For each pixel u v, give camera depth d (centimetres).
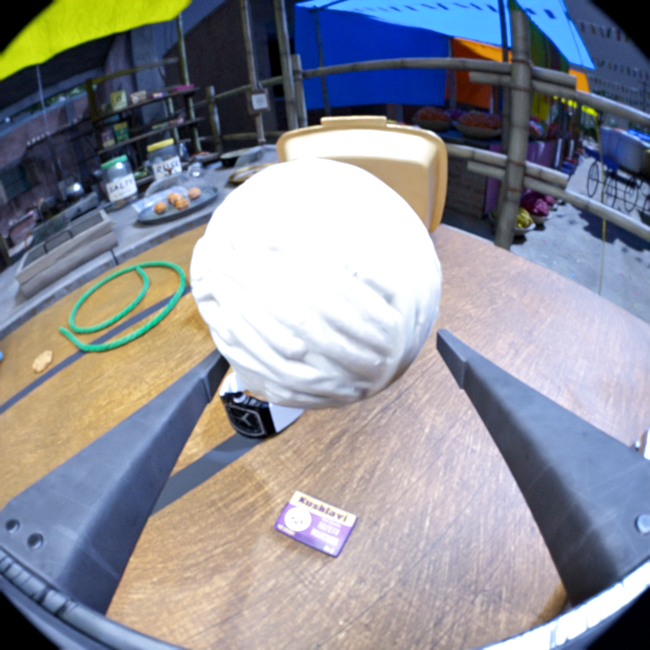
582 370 28.4
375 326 9.8
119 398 31.6
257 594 16.4
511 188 98.6
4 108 242.3
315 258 9.2
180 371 34.6
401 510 21.1
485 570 15.8
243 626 14.2
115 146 186.1
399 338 10.4
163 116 298.6
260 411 25.1
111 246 67.4
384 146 31.1
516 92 74.8
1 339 47.2
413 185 34.4
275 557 18.8
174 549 18.9
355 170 11.3
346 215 9.6
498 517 19.0
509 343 33.4
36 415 29.1
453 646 11.5
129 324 42.7
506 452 6.6
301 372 10.2
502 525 18.3
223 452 26.3
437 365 32.2
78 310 48.1
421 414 27.9
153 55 241.3
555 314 36.4
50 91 299.6
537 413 6.2
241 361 10.6
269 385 11.2
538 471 5.0
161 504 22.0
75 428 28.0
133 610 13.8
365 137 31.5
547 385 27.9
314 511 20.5
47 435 26.8
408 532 19.6
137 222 81.9
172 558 18.2
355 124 30.7
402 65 105.2
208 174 120.6
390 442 26.0
